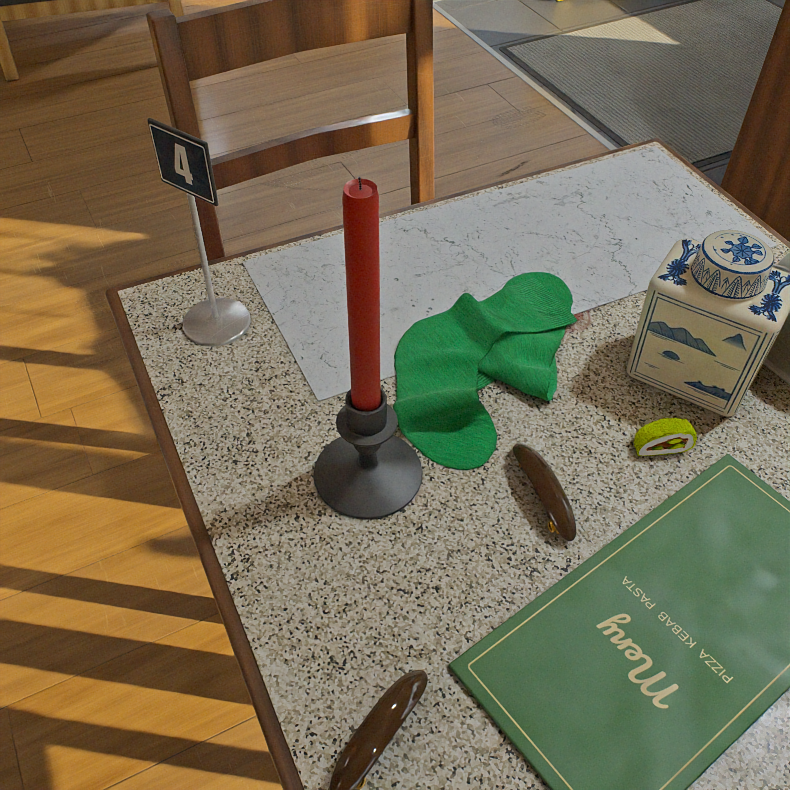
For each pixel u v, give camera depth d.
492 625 0.605
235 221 2.140
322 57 2.736
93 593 1.434
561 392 0.758
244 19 1.050
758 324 0.658
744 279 0.654
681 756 0.540
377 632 0.601
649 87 2.609
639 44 2.804
